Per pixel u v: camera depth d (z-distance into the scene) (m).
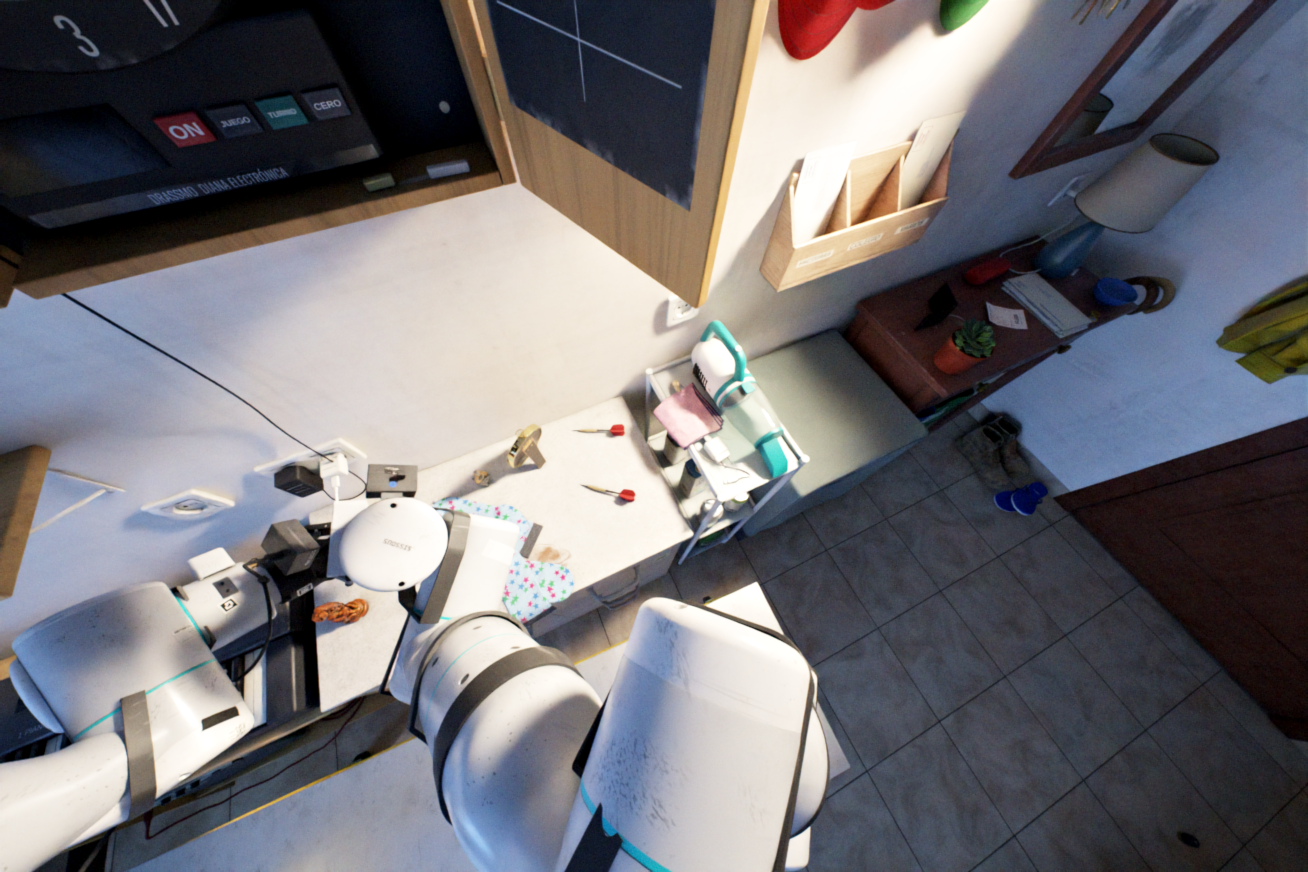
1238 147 1.024
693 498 1.202
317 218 0.368
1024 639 1.474
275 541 0.543
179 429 0.573
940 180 0.790
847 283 1.048
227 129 0.319
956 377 1.005
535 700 0.235
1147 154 0.915
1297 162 0.960
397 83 0.364
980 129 0.770
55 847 0.320
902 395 1.130
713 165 0.232
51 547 0.651
